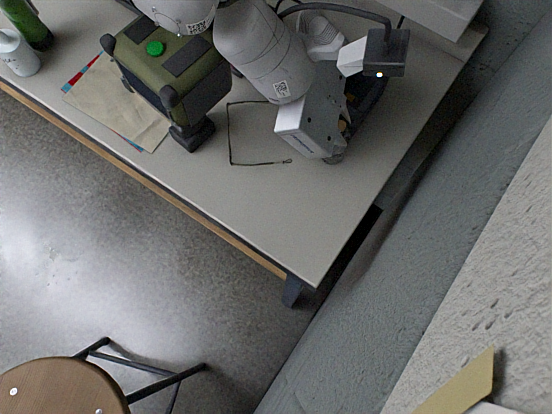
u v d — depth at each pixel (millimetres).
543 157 216
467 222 274
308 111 537
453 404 133
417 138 1081
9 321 1522
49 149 1711
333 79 584
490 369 125
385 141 735
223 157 725
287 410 564
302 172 718
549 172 195
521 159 259
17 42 716
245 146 731
